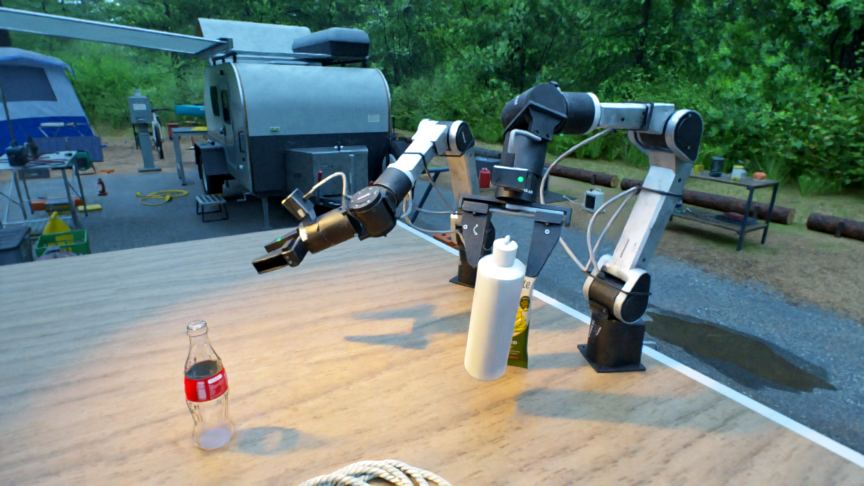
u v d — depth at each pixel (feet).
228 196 20.378
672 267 12.928
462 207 2.109
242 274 3.940
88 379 2.501
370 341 2.928
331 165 14.394
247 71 14.300
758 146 23.022
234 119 15.361
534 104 1.951
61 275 3.853
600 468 1.968
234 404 2.325
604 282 2.601
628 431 2.187
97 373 2.555
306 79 15.071
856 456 2.072
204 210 18.009
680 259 13.561
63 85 34.878
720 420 2.272
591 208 18.732
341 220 2.585
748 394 7.485
